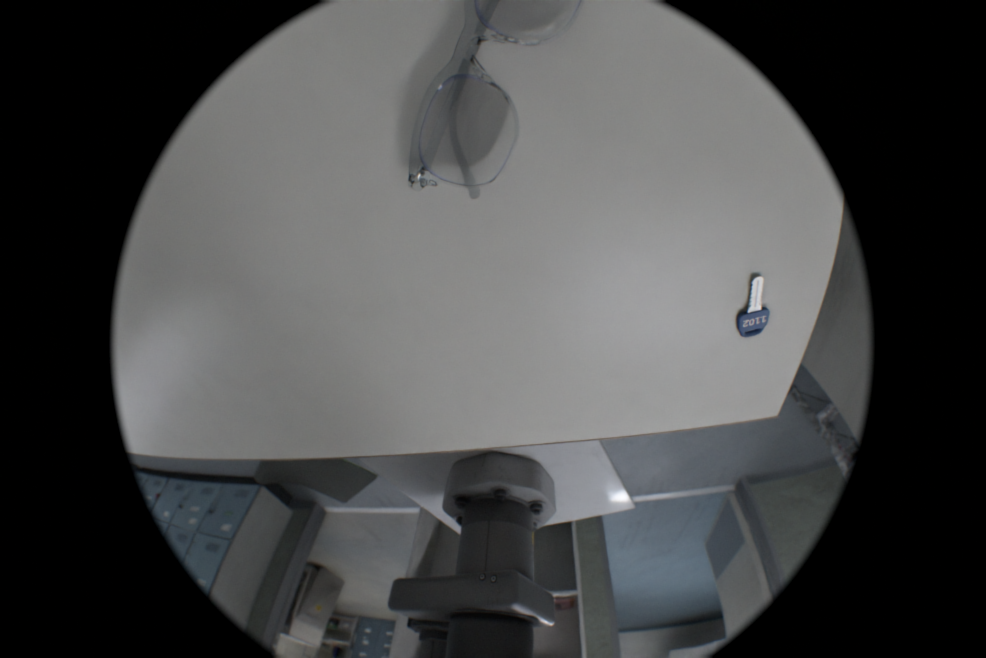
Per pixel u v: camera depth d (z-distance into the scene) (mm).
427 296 233
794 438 1666
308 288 235
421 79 154
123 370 317
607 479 481
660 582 3226
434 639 380
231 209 200
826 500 1599
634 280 215
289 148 177
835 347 732
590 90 153
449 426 320
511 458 450
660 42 135
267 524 2165
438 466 487
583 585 1680
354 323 252
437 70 152
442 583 362
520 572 369
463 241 207
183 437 386
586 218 193
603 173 177
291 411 325
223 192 193
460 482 439
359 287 232
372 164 181
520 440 326
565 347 252
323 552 3268
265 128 169
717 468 1859
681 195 180
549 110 160
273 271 228
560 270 214
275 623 1808
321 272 226
